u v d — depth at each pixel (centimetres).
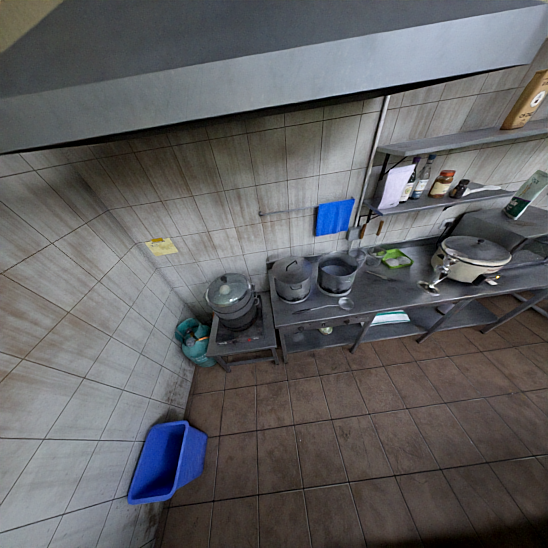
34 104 31.1
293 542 91.8
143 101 32.2
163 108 33.1
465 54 32.1
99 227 93.6
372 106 80.8
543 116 90.4
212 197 102.0
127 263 108.1
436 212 124.6
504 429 112.4
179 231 114.9
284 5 29.9
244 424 130.9
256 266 143.5
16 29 58.6
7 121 32.2
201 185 96.9
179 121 34.6
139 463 91.8
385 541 88.8
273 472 111.1
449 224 129.1
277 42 29.7
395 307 103.8
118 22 30.1
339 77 32.6
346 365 152.3
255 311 131.0
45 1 55.7
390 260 129.7
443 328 145.1
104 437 80.1
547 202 128.2
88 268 84.7
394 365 147.6
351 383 141.8
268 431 126.1
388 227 129.5
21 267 62.1
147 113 33.3
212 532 97.2
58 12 30.7
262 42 29.7
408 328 148.8
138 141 81.1
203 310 178.7
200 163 89.6
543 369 132.9
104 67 30.1
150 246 120.2
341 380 144.3
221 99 33.0
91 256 87.0
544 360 137.0
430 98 80.9
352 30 29.5
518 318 163.8
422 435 114.9
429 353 151.1
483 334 157.1
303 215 115.8
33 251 65.9
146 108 32.8
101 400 81.3
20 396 57.3
